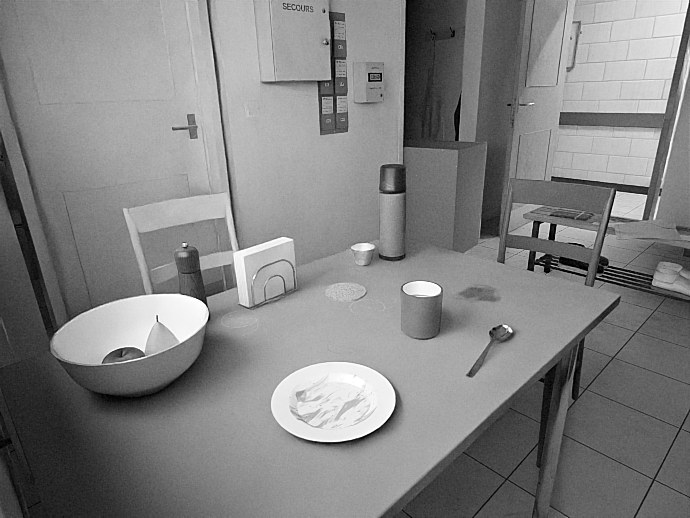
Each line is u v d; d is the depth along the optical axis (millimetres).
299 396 712
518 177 3755
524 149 3712
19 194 1745
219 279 2575
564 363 1086
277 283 1065
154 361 662
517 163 3680
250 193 2450
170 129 2184
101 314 813
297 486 558
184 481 571
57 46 1803
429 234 3346
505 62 3862
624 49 4827
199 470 587
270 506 532
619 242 3573
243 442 631
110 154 2030
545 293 1050
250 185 2438
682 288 2299
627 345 2179
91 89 1918
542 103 3750
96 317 805
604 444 1589
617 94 4982
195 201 1595
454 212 3163
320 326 935
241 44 2211
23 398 739
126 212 1449
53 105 1841
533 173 3951
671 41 4524
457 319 946
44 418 691
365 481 562
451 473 1490
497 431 1664
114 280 2176
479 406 687
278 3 2128
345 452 608
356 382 737
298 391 717
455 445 615
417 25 4832
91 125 1951
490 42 3640
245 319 974
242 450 617
